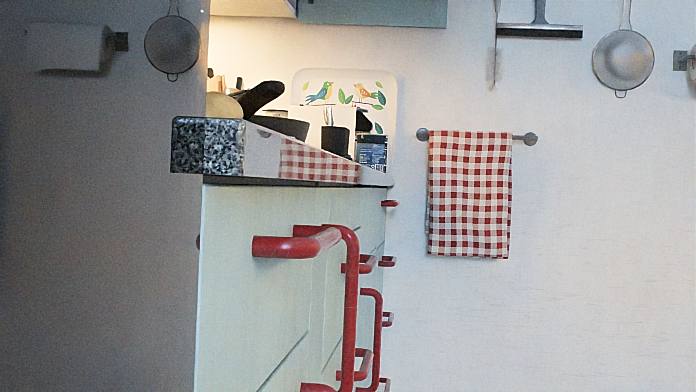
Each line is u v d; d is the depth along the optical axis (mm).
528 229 2750
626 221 2725
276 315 743
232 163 479
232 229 556
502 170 2680
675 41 2707
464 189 2691
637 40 2717
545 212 2745
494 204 2679
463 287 2769
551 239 2745
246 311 614
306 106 2658
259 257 653
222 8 2694
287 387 827
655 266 2719
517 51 2748
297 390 898
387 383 2563
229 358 565
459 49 2763
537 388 2753
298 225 817
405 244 2783
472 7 2758
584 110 2732
